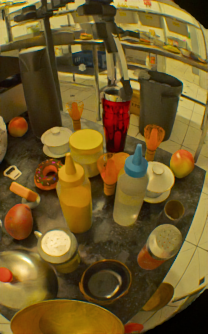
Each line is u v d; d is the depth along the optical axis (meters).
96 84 1.626
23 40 1.822
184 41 4.217
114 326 0.185
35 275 0.287
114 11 0.327
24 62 0.482
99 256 0.355
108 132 0.529
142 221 0.403
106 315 0.238
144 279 0.292
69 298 0.285
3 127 0.569
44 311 0.248
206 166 1.263
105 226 0.409
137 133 1.686
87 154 0.468
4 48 2.150
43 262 0.328
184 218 0.381
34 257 0.328
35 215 0.451
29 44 1.811
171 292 0.530
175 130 1.672
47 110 0.593
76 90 2.588
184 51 0.922
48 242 0.280
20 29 2.815
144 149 0.587
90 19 1.461
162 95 1.210
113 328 0.186
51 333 0.201
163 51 0.962
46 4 0.485
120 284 0.290
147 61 2.814
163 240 0.252
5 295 0.246
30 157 0.619
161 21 0.980
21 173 0.567
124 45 1.143
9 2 1.945
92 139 0.483
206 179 1.166
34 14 0.671
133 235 0.380
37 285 0.271
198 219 0.942
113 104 0.458
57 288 0.302
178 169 0.445
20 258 0.315
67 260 0.262
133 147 0.600
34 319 0.212
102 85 2.662
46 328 0.215
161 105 1.283
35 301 0.248
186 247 0.826
